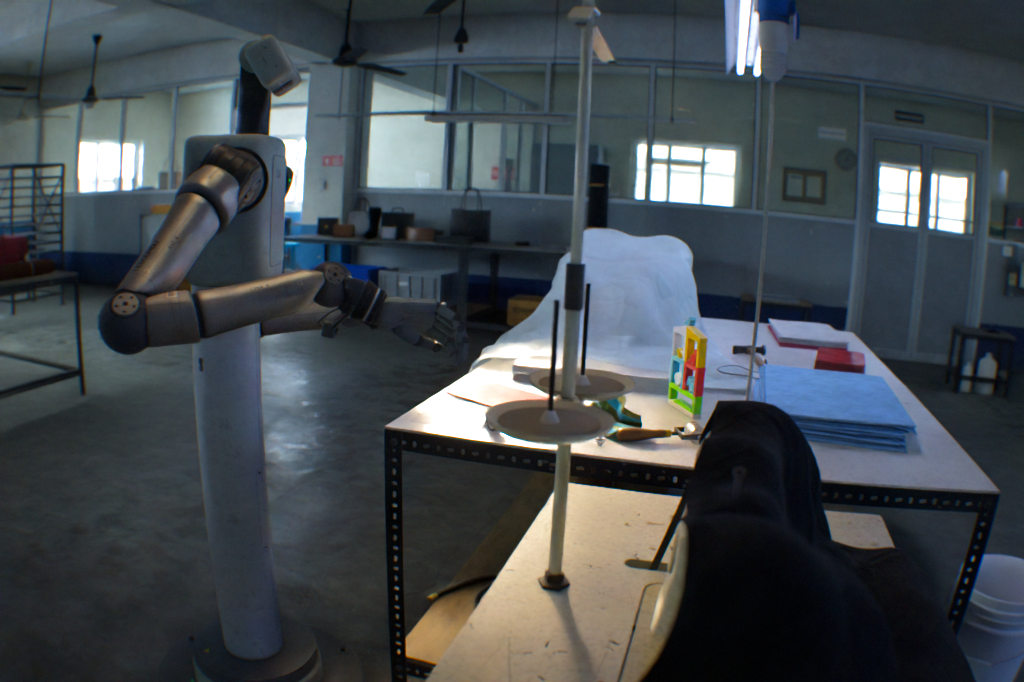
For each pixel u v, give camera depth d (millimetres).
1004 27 4588
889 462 1330
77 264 8780
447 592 1852
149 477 2870
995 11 4283
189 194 1100
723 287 6665
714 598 396
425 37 6921
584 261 2460
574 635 757
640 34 6387
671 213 6682
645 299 2234
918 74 5747
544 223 7011
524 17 6636
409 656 1553
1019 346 5939
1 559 1951
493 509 2899
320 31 6493
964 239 5981
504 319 7270
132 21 6198
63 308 6855
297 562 2326
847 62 5921
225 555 1486
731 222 6549
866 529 1026
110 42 7001
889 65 5812
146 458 3079
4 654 1472
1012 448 3725
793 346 2520
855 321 6375
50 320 6160
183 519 2527
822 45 5956
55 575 1948
